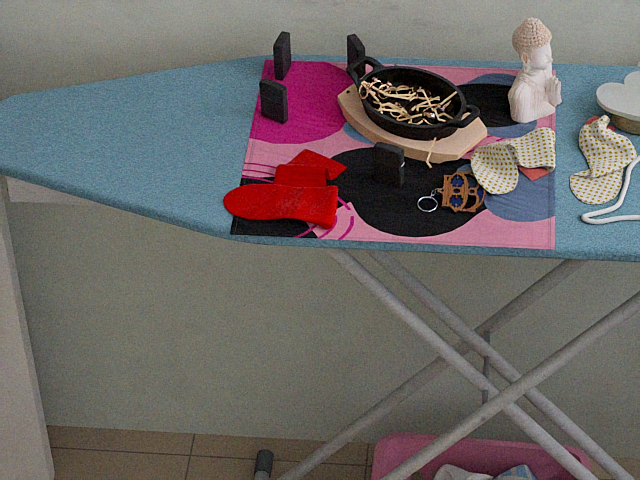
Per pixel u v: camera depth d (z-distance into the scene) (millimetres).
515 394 2541
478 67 2502
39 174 2361
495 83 2473
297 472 2960
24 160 2381
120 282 2944
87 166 2369
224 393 3095
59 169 2366
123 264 2917
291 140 2395
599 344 2930
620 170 2328
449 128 2348
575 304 2877
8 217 2874
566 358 2483
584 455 2899
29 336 3050
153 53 2631
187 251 2884
